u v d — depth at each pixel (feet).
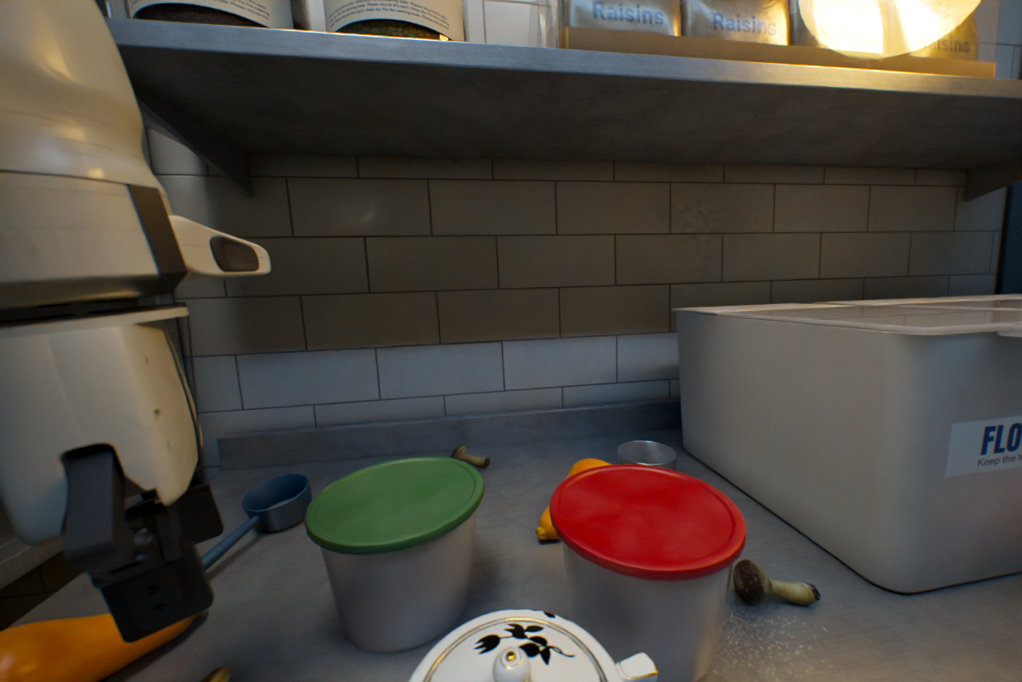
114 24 1.009
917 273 2.492
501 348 2.110
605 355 2.213
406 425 2.008
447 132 1.630
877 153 2.079
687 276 2.236
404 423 2.006
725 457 1.625
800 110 1.527
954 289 2.555
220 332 1.876
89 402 0.502
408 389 2.055
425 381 2.065
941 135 1.845
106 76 0.545
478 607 1.025
